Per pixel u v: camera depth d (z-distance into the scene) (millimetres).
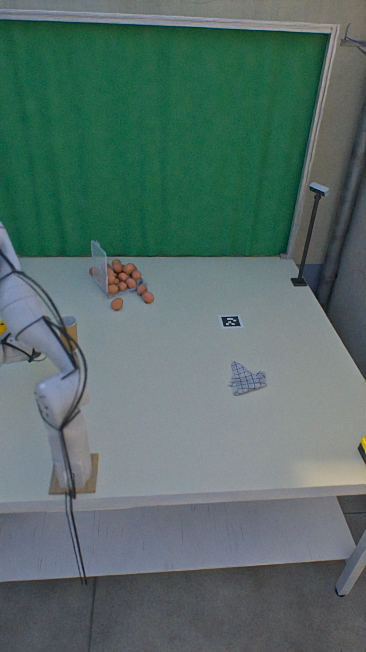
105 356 1544
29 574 1433
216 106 1790
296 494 1188
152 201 2008
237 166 1945
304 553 1526
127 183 1951
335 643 1506
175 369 1504
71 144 1845
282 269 2113
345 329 2452
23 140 1818
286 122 1854
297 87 1774
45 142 1826
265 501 1683
